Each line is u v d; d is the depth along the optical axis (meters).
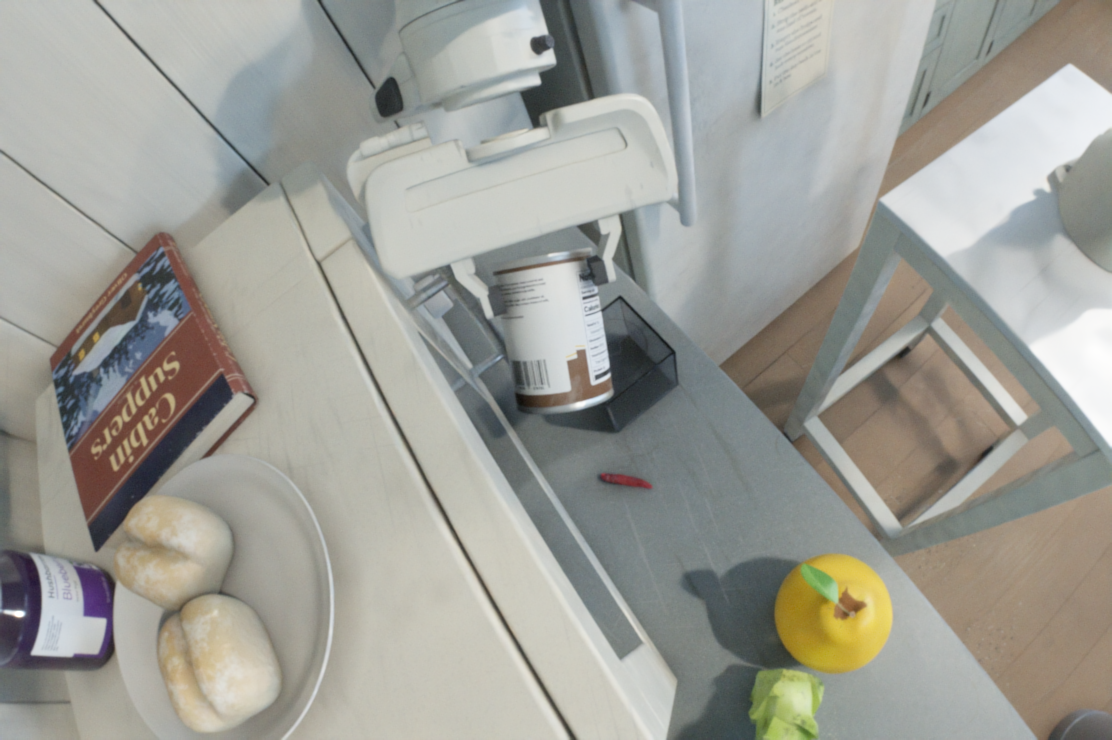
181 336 0.344
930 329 1.152
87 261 0.403
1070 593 0.987
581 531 0.514
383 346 0.320
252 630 0.245
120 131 0.350
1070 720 0.856
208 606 0.237
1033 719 0.914
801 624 0.358
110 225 0.396
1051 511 1.072
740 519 0.477
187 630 0.226
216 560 0.267
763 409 1.399
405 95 0.326
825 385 0.954
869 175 1.112
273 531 0.283
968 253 0.491
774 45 0.620
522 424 0.571
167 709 0.255
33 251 0.364
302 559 0.270
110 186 0.374
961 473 1.183
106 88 0.322
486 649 0.239
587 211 0.349
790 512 0.467
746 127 0.724
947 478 1.191
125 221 0.403
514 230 0.350
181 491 0.303
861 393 1.335
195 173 0.414
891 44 0.766
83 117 0.325
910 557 1.156
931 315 1.119
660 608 0.468
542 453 0.554
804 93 0.739
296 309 0.350
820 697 0.364
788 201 0.969
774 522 0.468
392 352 0.317
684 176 0.630
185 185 0.416
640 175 0.342
